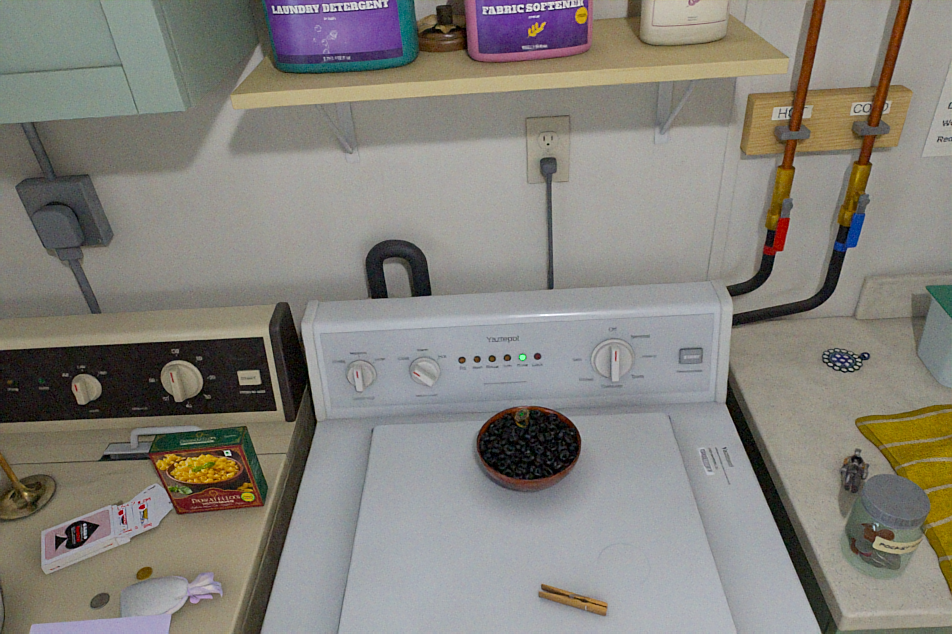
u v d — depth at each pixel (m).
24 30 0.751
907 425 1.087
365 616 0.853
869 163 1.100
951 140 1.136
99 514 1.019
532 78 0.831
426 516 0.971
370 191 1.199
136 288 1.318
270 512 1.033
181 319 1.153
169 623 0.800
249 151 1.159
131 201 1.213
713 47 0.870
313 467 1.092
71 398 1.176
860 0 1.017
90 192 1.181
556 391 1.150
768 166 1.168
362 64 0.877
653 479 0.997
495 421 1.044
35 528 1.028
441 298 1.150
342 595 0.904
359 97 0.845
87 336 1.138
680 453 1.064
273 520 1.046
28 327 1.165
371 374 1.133
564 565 0.892
